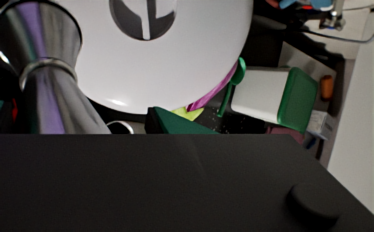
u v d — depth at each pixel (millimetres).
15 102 319
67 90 103
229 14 231
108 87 243
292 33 980
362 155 628
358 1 617
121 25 224
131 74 235
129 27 225
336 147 666
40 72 113
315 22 815
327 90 1098
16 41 127
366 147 624
